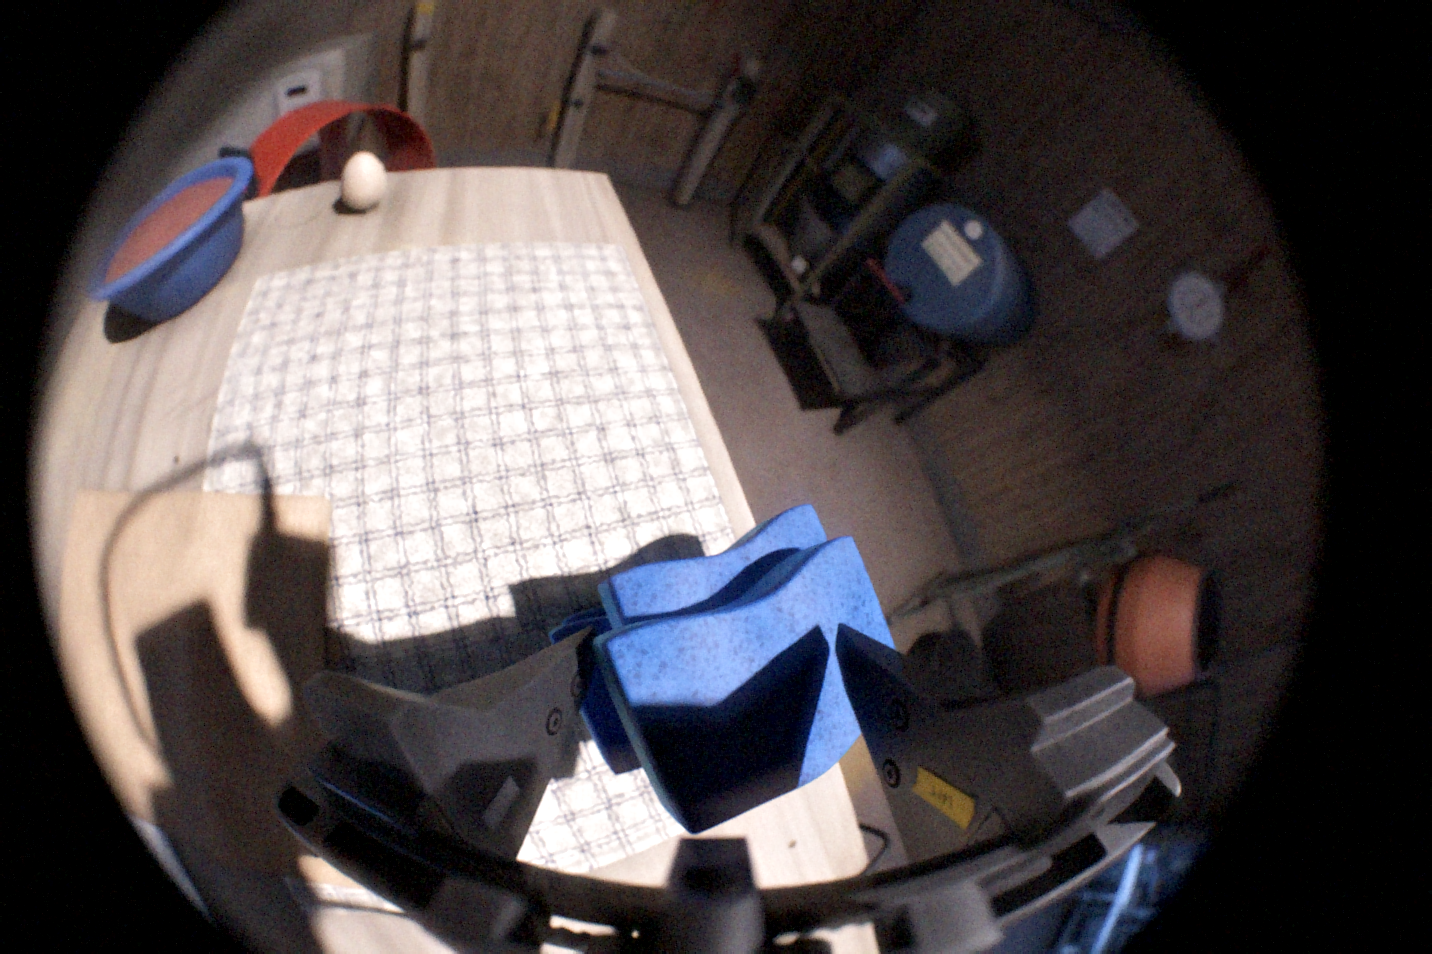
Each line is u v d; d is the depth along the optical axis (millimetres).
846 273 1737
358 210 223
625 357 266
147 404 97
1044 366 1200
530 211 305
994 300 875
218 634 91
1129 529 631
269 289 167
